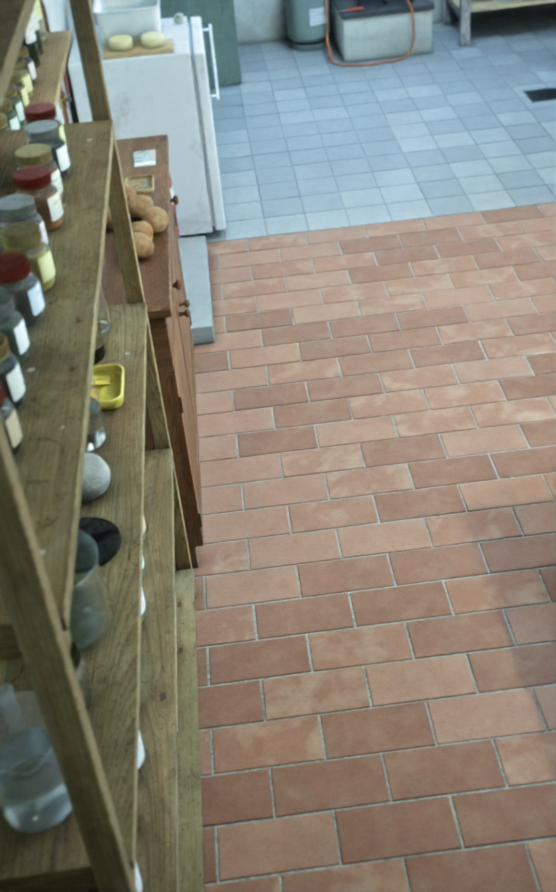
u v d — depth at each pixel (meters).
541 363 3.909
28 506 1.206
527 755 2.555
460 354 4.000
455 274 4.504
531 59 6.627
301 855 2.388
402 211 5.038
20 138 2.157
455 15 7.372
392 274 4.546
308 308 4.365
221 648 2.901
